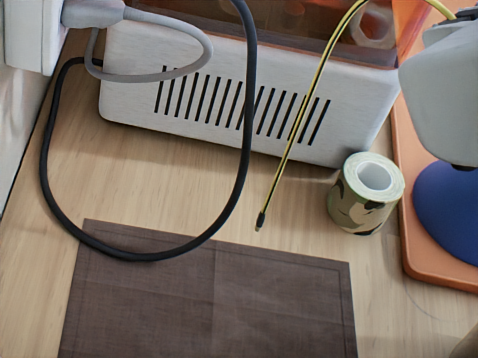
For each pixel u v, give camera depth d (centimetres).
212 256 60.9
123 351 54.7
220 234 62.5
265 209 54.5
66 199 63.5
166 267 59.8
